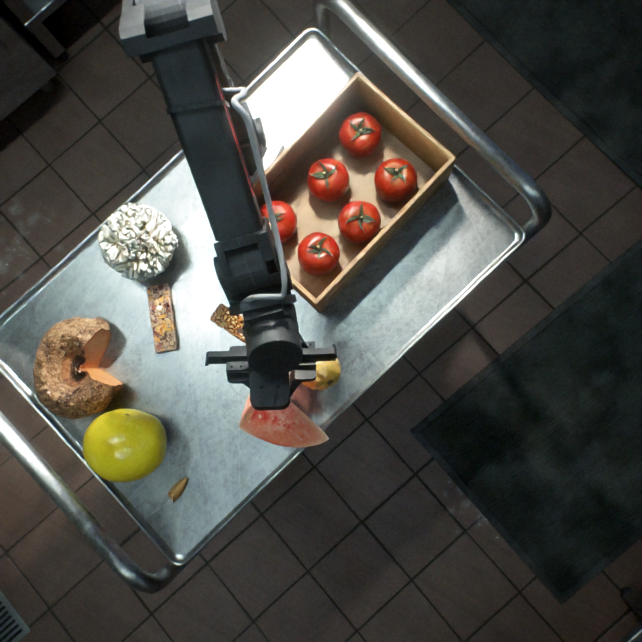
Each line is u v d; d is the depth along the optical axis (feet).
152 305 3.251
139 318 3.294
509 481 5.739
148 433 2.948
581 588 5.645
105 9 6.442
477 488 5.752
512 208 5.986
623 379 5.757
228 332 3.247
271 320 2.240
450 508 5.771
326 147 3.281
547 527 5.684
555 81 6.049
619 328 5.800
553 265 5.911
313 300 2.942
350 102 3.184
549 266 5.912
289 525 5.853
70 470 6.037
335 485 5.859
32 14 5.736
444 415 5.830
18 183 6.336
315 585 5.790
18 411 6.124
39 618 5.936
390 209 3.228
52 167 6.334
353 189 3.251
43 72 5.998
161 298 3.253
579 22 6.084
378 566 5.769
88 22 6.443
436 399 5.872
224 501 3.177
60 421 3.270
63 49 6.270
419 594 5.724
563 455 5.730
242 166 2.046
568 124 6.026
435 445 5.810
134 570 2.836
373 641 5.714
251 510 5.891
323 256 3.064
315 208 3.255
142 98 6.334
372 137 3.114
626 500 5.663
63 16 6.464
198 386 3.240
